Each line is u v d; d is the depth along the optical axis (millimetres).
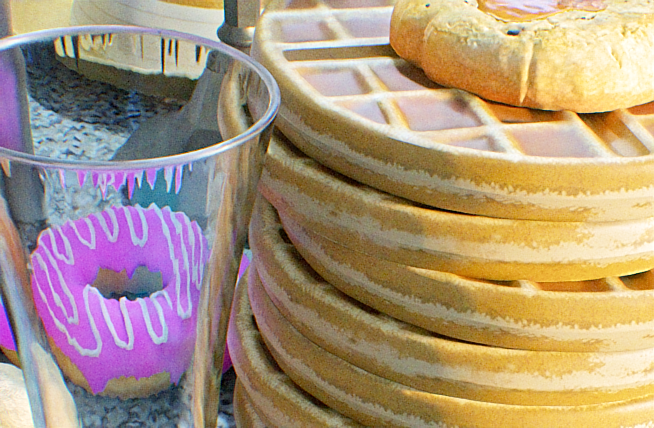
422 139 410
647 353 436
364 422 449
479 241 415
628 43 435
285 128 439
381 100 428
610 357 432
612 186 410
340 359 447
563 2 453
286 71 439
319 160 430
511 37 430
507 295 417
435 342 428
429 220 415
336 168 426
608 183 410
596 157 412
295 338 456
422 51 444
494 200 410
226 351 541
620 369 434
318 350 450
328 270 442
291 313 454
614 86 432
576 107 433
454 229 415
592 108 434
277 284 459
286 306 455
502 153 407
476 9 442
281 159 435
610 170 408
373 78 441
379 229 420
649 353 436
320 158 429
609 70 431
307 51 456
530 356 427
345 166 423
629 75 434
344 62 448
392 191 418
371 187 425
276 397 464
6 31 583
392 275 426
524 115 433
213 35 744
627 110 440
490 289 418
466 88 437
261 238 471
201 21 741
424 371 431
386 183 418
